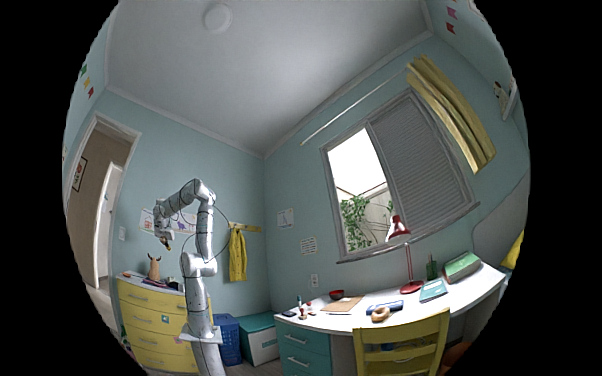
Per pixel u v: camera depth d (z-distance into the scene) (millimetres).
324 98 1674
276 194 1988
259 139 2139
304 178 1687
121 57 439
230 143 2061
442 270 458
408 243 690
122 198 702
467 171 515
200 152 1652
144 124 1082
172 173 1276
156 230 739
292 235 1578
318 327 489
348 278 994
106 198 1071
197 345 287
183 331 312
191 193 689
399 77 1065
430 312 232
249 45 1054
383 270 823
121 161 1277
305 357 437
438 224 635
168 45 743
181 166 1391
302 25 956
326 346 411
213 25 767
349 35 1027
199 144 1675
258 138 2119
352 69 1350
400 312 366
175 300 557
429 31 712
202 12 644
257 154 2381
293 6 796
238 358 638
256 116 1787
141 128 1041
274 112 1778
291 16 876
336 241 1189
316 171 1585
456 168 626
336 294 836
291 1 755
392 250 815
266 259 1765
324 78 1448
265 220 2017
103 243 755
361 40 1057
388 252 846
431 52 765
